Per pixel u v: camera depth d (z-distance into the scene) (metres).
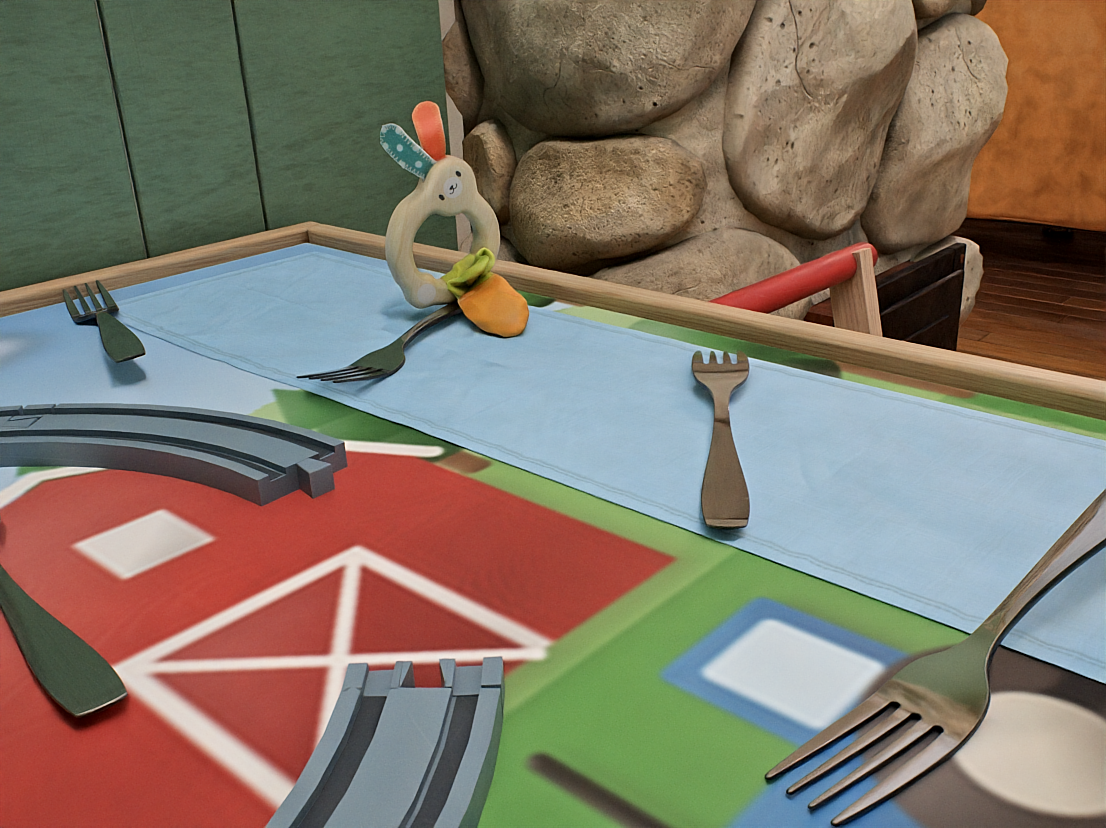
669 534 0.395
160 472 0.459
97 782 0.287
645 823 0.265
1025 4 2.092
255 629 0.349
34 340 0.638
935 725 0.290
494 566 0.379
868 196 1.060
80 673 0.322
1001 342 1.968
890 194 1.090
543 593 0.362
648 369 0.551
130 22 0.737
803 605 0.349
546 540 0.395
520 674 0.321
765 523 0.398
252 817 0.272
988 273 2.377
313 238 0.834
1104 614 0.337
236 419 0.483
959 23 1.119
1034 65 2.134
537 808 0.271
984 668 0.299
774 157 0.916
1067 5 2.048
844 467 0.438
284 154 0.847
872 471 0.434
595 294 0.654
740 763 0.283
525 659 0.328
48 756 0.297
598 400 0.515
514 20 0.886
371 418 0.508
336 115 0.874
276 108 0.833
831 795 0.268
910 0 0.971
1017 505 0.403
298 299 0.693
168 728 0.306
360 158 0.901
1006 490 0.414
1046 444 0.451
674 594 0.358
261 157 0.833
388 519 0.415
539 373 0.551
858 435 0.466
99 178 0.745
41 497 0.445
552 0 0.842
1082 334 1.990
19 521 0.426
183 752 0.296
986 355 1.911
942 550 0.376
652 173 0.866
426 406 0.517
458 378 0.550
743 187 0.904
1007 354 1.911
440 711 0.289
